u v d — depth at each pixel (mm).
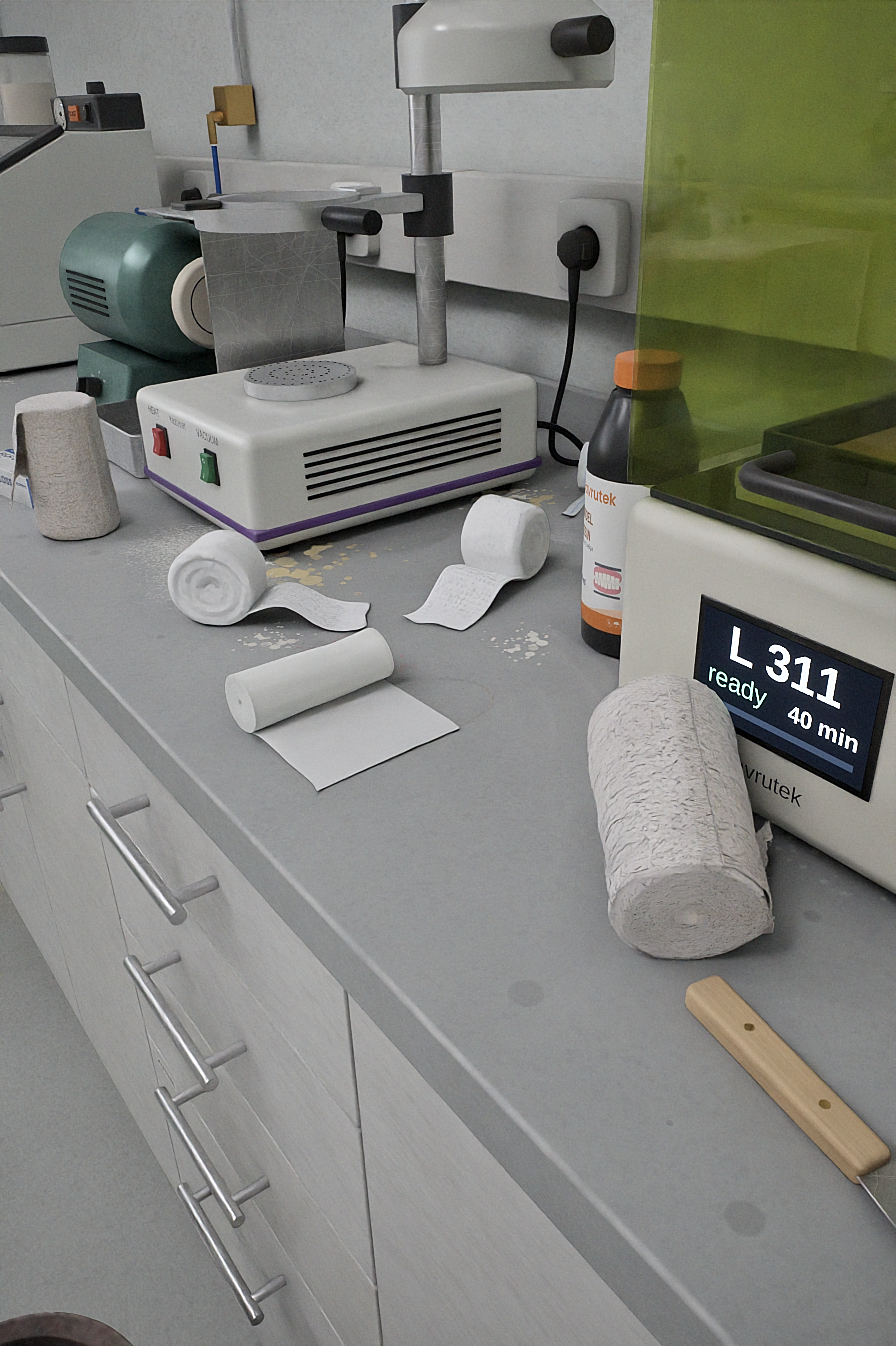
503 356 1228
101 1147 1429
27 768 1180
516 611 767
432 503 939
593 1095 396
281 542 861
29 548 909
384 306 1395
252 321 1067
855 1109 387
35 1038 1601
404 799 567
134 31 1739
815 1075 387
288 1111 722
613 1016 430
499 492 994
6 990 1690
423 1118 519
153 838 797
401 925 481
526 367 1201
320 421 847
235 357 1071
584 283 998
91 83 1488
